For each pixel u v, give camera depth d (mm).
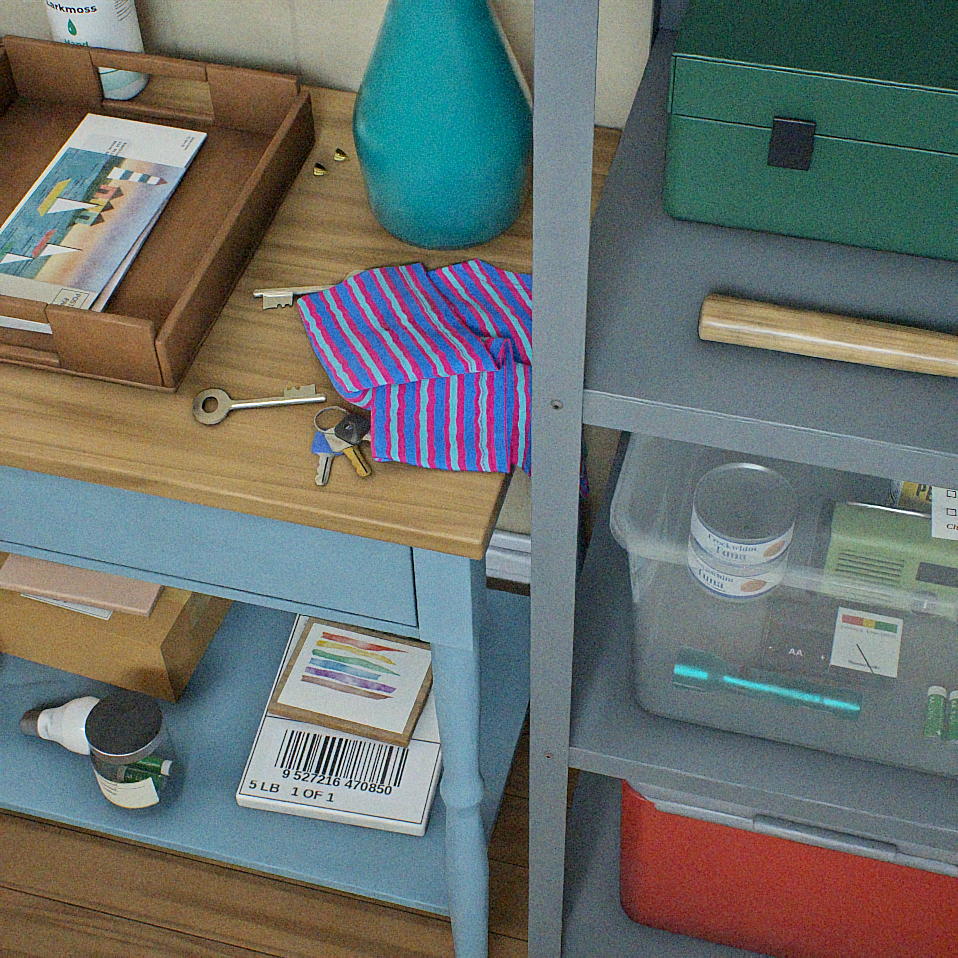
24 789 1585
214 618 1696
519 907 1706
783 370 967
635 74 1286
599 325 996
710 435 959
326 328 1129
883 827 1223
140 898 1722
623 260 1037
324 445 1066
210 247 1131
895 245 1028
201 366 1122
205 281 1117
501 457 1053
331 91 1341
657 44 1202
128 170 1249
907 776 1234
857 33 977
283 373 1116
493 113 1124
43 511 1142
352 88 1371
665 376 965
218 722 1634
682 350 980
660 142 1121
